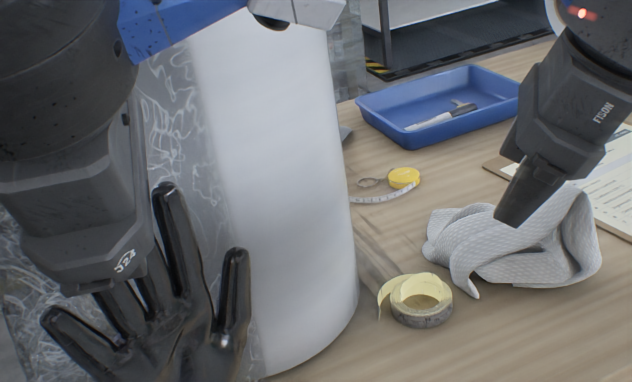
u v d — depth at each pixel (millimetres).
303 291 530
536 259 591
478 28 4224
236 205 468
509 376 528
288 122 464
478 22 4336
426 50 3982
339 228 551
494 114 920
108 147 261
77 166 256
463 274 595
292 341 545
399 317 597
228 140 443
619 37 384
